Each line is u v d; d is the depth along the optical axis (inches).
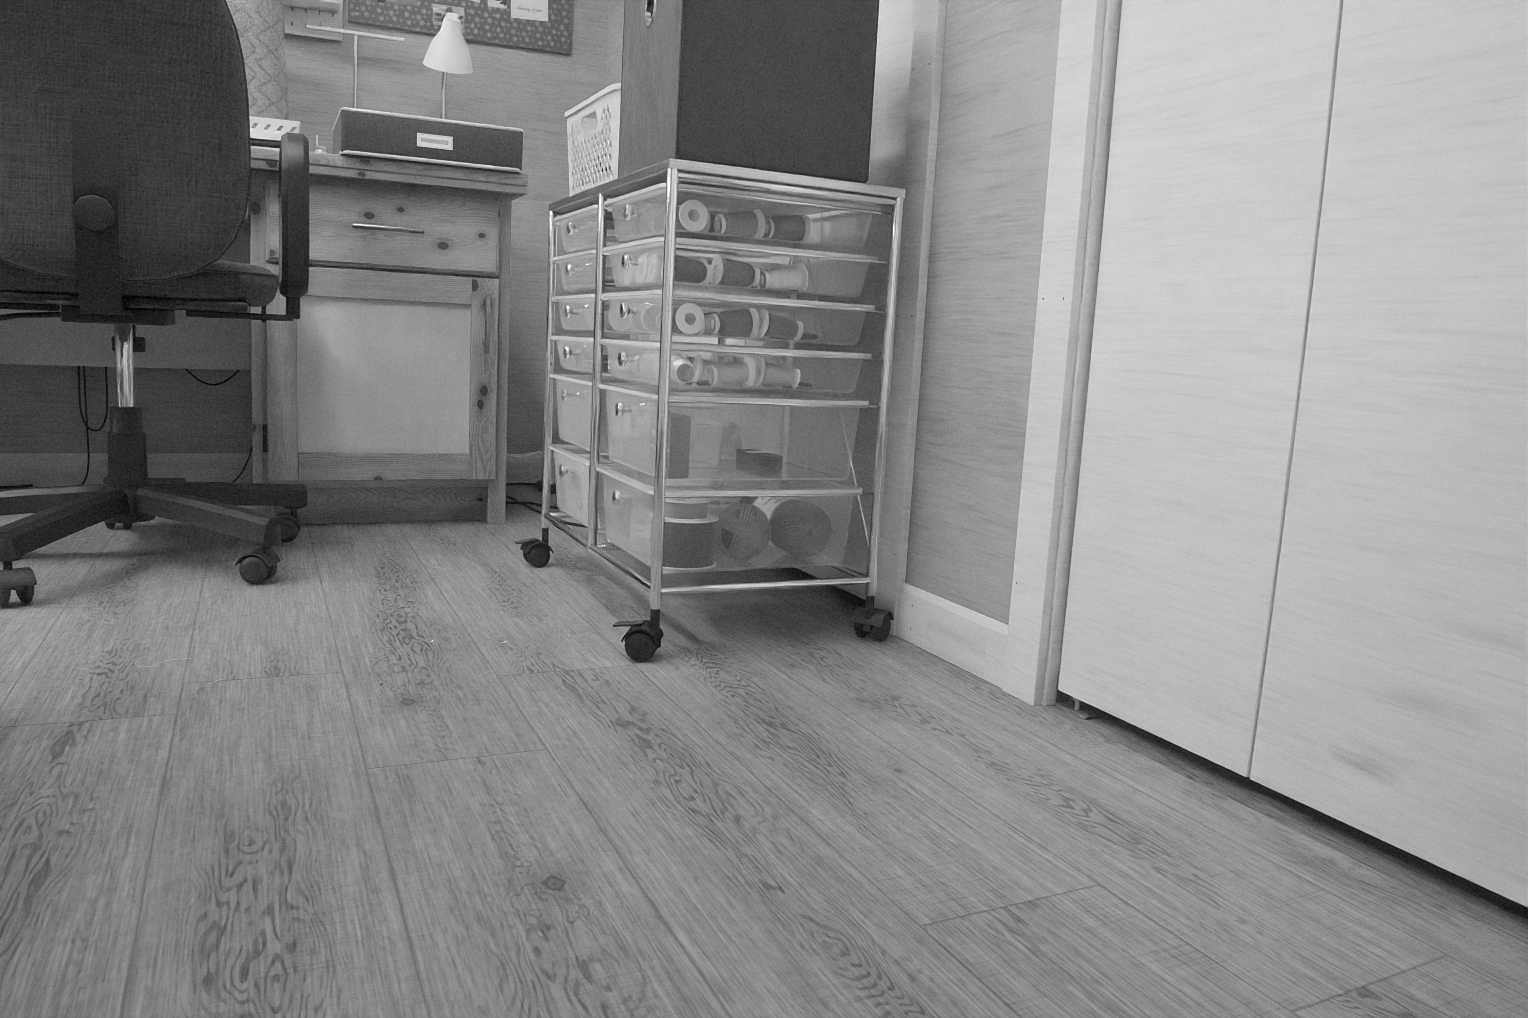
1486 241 33.71
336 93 106.06
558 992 27.86
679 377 57.56
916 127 61.48
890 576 64.98
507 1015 26.76
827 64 56.21
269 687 49.59
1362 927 33.05
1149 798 42.47
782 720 49.27
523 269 116.92
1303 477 40.17
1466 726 34.61
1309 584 40.01
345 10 105.13
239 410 107.03
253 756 41.66
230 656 53.73
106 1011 25.67
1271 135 41.05
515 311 117.30
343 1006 26.65
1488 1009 28.78
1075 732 49.66
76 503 65.87
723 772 42.95
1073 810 41.01
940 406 60.94
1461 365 34.58
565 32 114.12
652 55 57.30
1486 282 33.76
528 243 116.69
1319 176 39.20
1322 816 41.41
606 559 64.09
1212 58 43.52
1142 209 47.30
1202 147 44.15
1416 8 35.52
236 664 52.55
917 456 63.16
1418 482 36.03
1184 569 45.57
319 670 52.45
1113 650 49.50
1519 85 32.57
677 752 44.77
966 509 58.88
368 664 53.84
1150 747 48.17
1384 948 31.85
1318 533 39.63
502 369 92.59
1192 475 45.08
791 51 55.28
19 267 59.29
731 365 59.37
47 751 40.71
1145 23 46.79
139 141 59.94
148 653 53.35
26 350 95.93
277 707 47.10
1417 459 36.05
